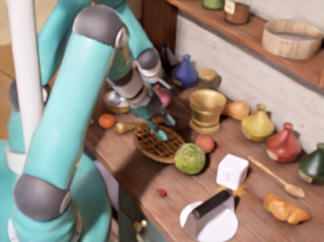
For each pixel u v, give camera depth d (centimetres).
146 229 147.1
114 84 119.6
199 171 144.6
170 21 200.9
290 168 152.4
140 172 147.2
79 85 89.0
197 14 162.1
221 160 154.1
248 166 152.2
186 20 197.1
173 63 197.1
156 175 146.3
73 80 88.9
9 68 174.2
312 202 139.6
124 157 152.9
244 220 132.2
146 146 149.8
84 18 88.8
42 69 123.6
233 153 157.5
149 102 124.7
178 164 143.3
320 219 134.0
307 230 130.2
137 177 145.1
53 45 124.7
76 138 90.9
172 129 167.3
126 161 151.3
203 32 189.6
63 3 126.6
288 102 160.8
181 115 175.1
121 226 164.1
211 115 161.7
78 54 88.8
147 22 194.8
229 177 141.0
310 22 144.3
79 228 107.9
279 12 153.6
